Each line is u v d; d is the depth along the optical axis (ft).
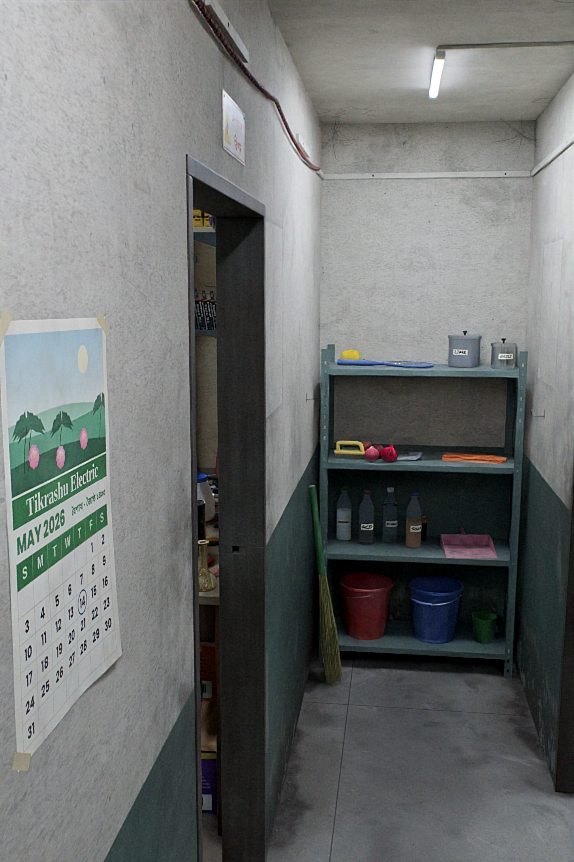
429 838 9.260
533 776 10.451
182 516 4.992
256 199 7.251
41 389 2.947
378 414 13.875
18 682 2.820
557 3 7.643
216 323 7.876
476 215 13.173
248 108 6.832
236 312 7.832
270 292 8.264
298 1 7.615
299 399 11.025
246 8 6.640
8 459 2.706
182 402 4.927
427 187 13.195
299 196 10.484
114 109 3.636
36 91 2.855
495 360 12.654
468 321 13.452
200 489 11.499
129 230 3.879
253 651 8.365
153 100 4.206
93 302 3.440
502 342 12.719
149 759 4.417
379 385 13.794
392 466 12.781
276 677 9.401
